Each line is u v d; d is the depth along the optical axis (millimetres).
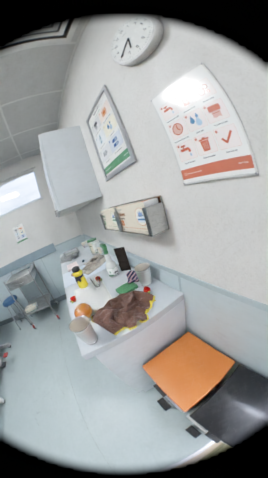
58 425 348
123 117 417
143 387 643
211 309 442
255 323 259
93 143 709
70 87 596
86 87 464
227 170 229
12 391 588
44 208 2087
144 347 529
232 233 290
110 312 554
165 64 144
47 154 735
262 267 228
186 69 125
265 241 208
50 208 2134
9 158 1449
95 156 789
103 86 362
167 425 334
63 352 1256
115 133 506
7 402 410
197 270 457
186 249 472
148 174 480
